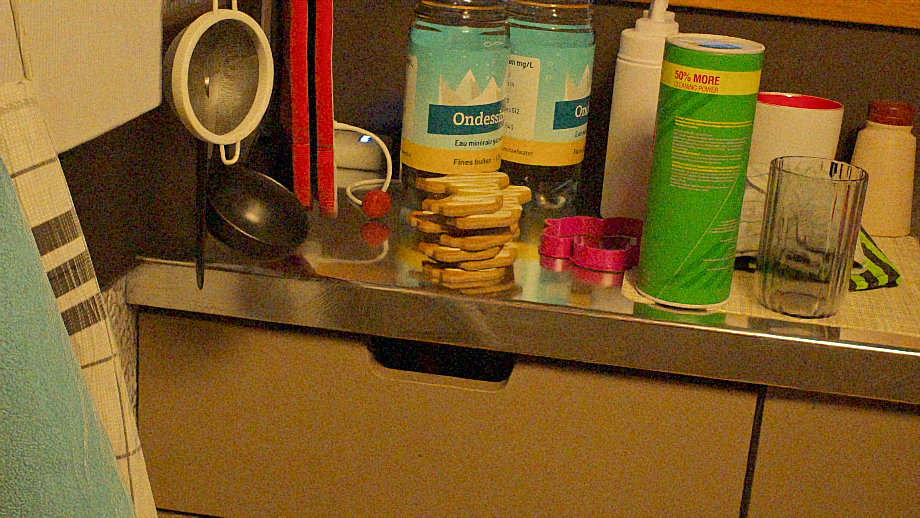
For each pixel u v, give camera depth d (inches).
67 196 20.17
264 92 31.78
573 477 39.27
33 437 18.25
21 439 18.21
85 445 18.70
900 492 37.89
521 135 45.29
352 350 39.20
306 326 39.79
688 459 38.57
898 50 48.10
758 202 41.30
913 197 49.47
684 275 37.39
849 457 37.83
